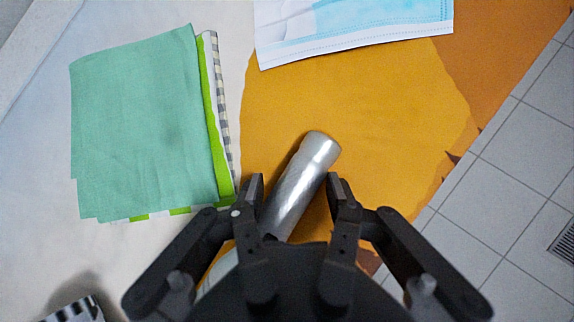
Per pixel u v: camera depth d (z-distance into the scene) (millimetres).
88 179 202
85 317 169
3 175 234
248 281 77
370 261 163
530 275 851
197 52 194
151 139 193
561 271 836
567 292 827
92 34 232
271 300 72
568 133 873
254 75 196
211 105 181
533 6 162
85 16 236
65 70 234
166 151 190
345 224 103
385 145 172
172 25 216
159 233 197
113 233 205
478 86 163
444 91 168
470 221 902
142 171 192
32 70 242
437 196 931
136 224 202
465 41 169
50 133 229
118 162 196
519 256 862
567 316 820
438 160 161
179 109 187
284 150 185
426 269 86
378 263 164
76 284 207
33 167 229
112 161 198
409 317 72
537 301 839
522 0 165
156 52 197
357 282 83
